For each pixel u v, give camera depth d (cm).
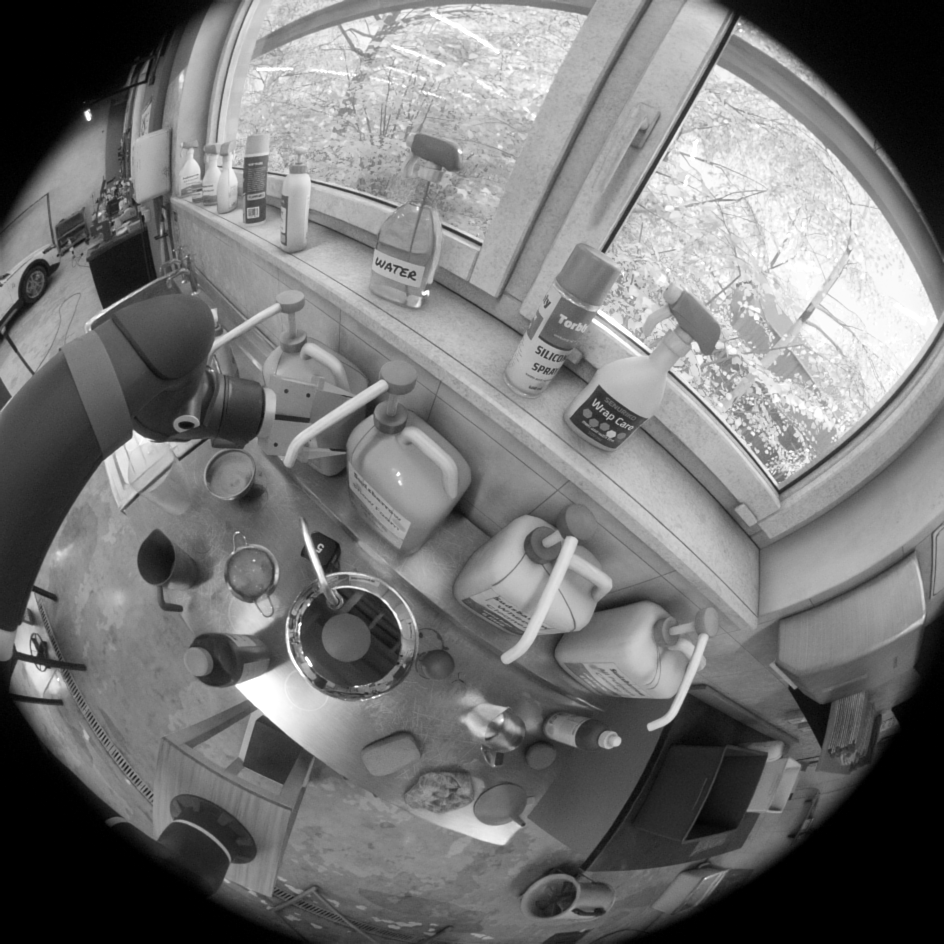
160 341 14.1
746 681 44.0
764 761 27.9
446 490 43.3
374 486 44.0
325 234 56.9
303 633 29.5
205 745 61.0
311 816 58.7
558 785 61.6
